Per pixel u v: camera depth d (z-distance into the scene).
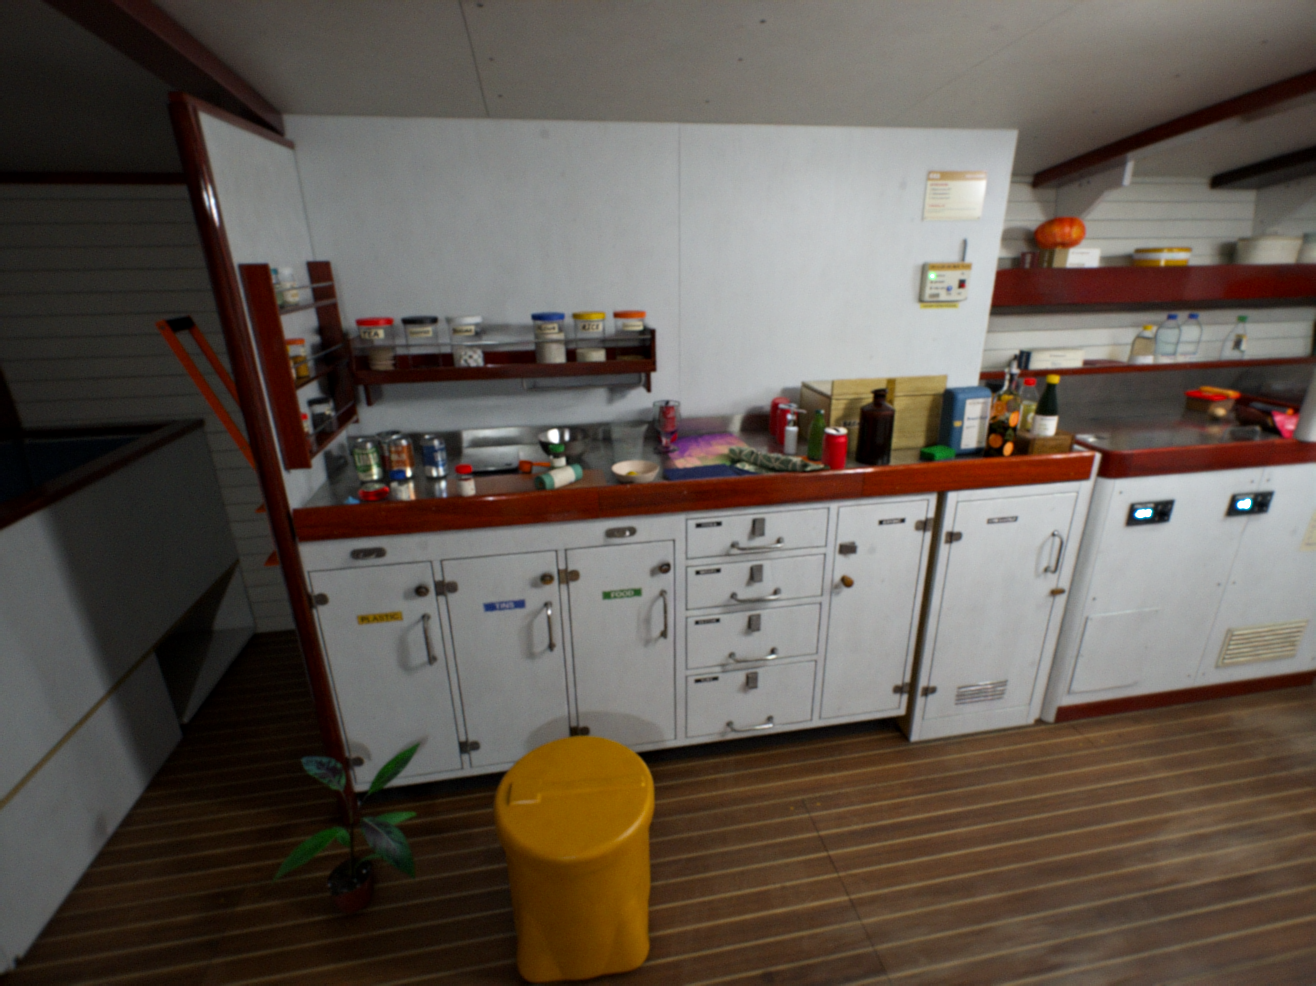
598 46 1.419
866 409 1.879
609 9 1.256
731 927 1.567
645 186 1.972
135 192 2.197
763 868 1.715
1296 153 2.492
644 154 1.941
